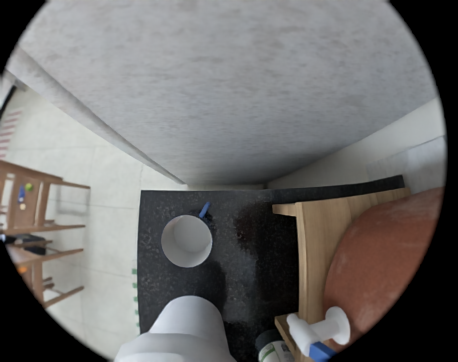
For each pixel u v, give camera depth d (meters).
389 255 0.079
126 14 0.087
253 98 0.194
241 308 0.234
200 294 0.242
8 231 0.440
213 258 0.266
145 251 0.265
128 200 1.138
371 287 0.078
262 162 0.511
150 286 0.242
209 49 0.125
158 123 0.252
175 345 0.106
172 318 0.168
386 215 0.114
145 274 0.250
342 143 0.343
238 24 0.102
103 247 1.005
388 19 0.071
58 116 1.391
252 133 0.295
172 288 0.244
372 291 0.075
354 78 0.143
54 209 1.066
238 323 0.223
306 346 0.075
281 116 0.235
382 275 0.075
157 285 0.244
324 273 0.149
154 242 0.271
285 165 0.561
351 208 0.175
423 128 0.181
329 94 0.176
